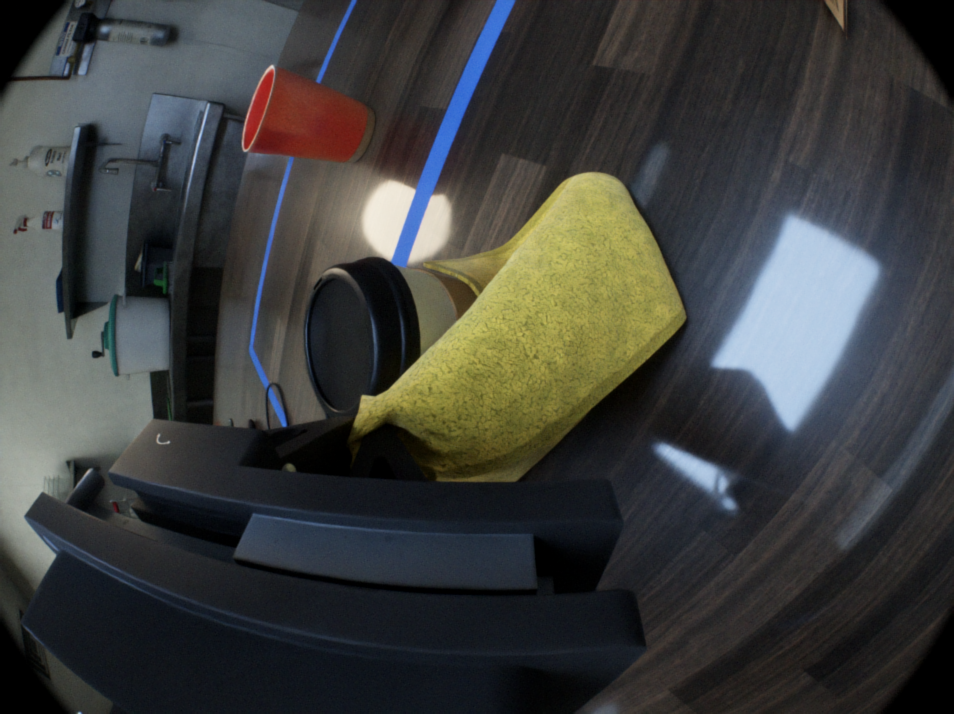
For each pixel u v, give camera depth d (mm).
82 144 836
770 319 126
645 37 145
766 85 111
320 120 270
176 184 1271
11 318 930
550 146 192
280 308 475
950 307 69
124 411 1616
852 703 72
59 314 1137
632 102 157
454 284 152
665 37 138
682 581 149
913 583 70
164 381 1709
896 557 80
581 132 178
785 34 97
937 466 72
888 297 90
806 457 115
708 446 145
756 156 122
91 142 899
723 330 140
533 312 119
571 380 119
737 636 126
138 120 1014
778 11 95
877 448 93
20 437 1131
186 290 1054
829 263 107
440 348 114
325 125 276
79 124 819
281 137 260
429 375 106
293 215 446
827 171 101
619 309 130
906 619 68
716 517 141
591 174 165
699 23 124
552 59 185
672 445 156
